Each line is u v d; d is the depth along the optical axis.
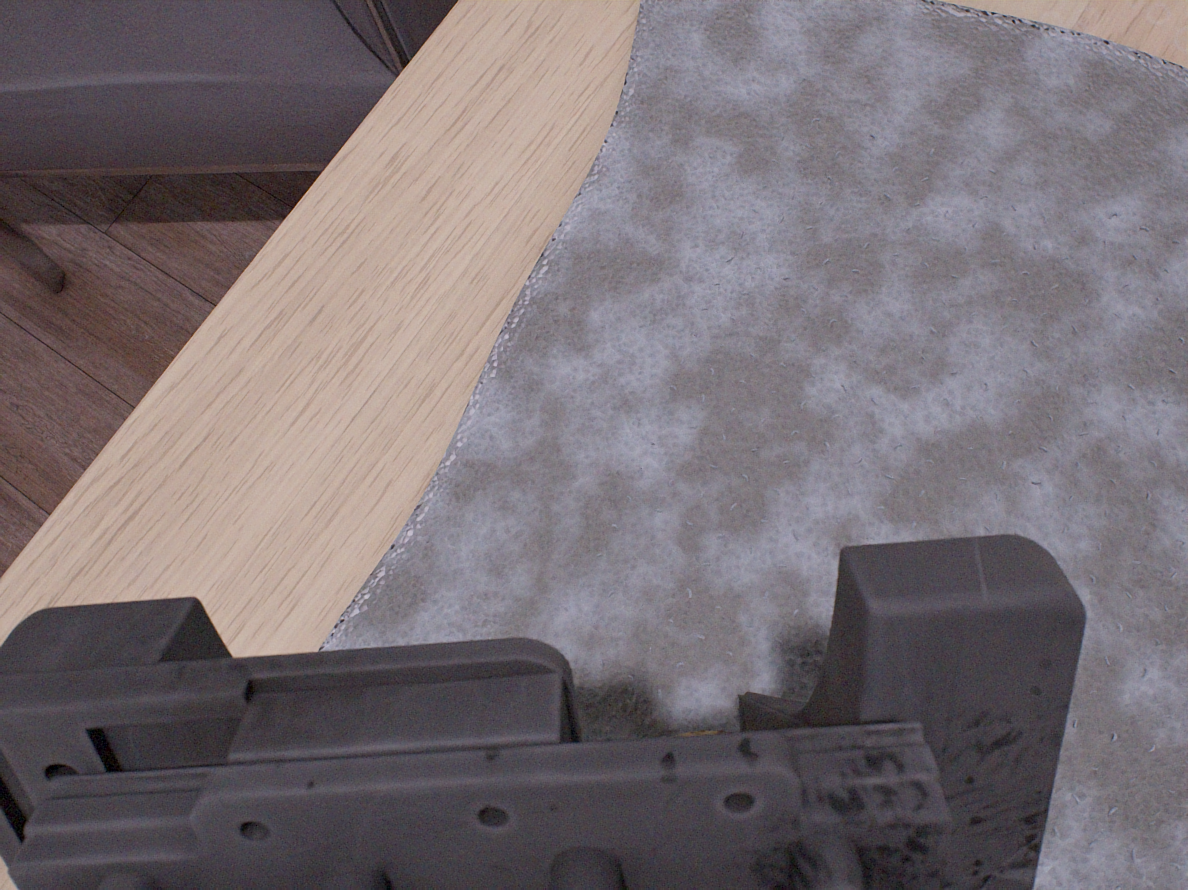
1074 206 0.304
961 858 0.112
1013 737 0.102
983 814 0.108
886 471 0.289
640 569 0.290
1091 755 0.260
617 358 0.310
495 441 0.307
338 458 0.318
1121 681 0.264
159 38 0.975
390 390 0.323
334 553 0.309
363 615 0.297
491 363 0.315
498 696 0.090
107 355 1.414
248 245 1.436
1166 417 0.283
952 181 0.313
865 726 0.090
